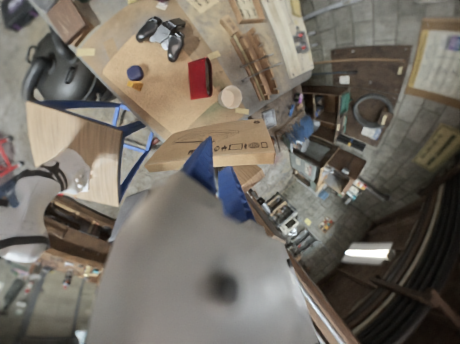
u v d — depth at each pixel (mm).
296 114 736
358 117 844
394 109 425
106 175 309
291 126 704
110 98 531
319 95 1064
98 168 277
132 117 799
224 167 128
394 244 576
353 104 845
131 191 1197
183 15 142
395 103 381
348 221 1796
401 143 503
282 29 242
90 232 921
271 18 205
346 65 587
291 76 411
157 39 150
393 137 574
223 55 282
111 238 673
